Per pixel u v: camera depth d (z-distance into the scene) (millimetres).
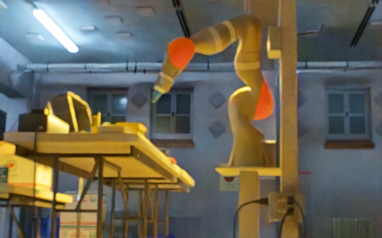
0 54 12811
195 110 14444
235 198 14002
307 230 13352
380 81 14131
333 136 14293
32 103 14555
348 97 14414
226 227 13911
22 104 14259
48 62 13668
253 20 3258
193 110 14715
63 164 3487
